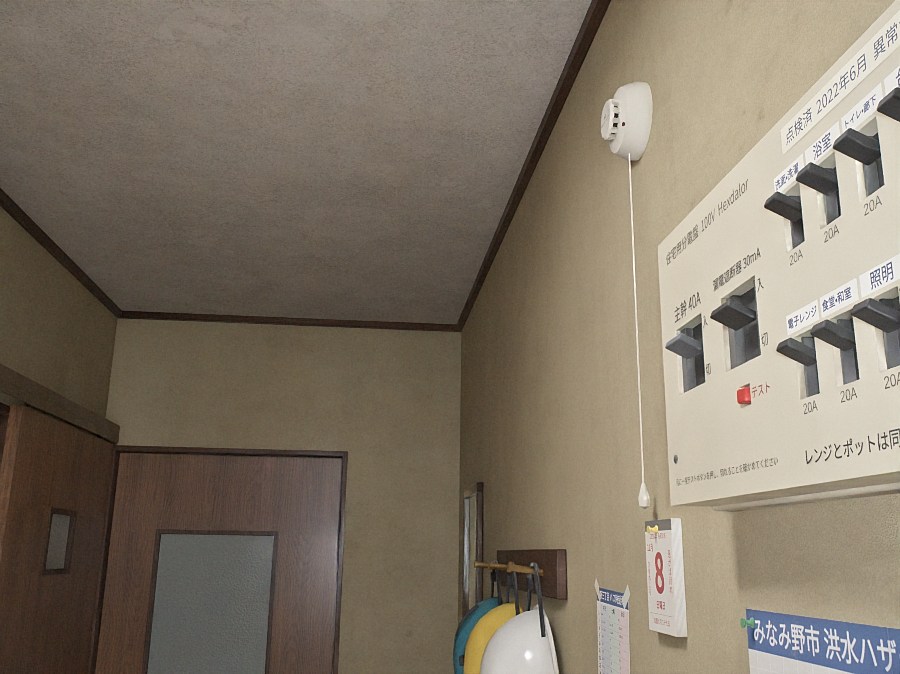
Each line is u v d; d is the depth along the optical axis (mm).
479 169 1870
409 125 1682
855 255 485
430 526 2959
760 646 705
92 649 2740
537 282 1733
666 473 948
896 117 440
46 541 2318
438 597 2901
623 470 1106
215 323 3060
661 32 1025
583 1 1298
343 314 3026
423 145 1764
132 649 2792
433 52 1436
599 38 1316
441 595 2904
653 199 1030
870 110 475
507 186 1954
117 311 2958
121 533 2879
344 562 2898
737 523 763
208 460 2970
